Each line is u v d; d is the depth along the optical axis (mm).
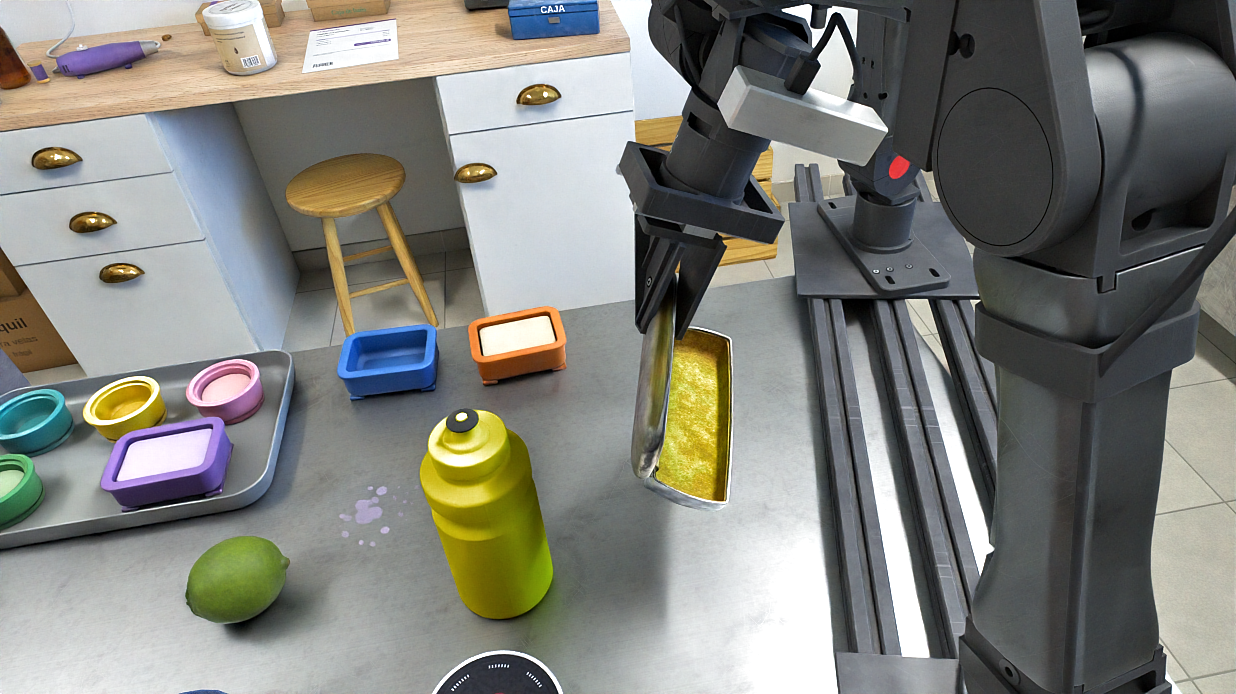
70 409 815
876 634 545
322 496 706
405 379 786
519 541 551
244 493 685
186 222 1877
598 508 676
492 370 789
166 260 1930
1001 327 304
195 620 618
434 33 1887
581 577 625
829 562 620
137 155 1761
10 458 719
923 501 621
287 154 2360
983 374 728
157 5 2058
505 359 781
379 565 646
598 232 2080
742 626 584
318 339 2322
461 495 514
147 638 609
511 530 539
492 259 2079
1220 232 229
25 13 2021
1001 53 252
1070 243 266
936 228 901
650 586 615
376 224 2551
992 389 709
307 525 682
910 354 752
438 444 519
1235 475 1734
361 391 790
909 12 322
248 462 741
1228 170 263
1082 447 282
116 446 715
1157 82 251
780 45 454
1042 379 292
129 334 2042
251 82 1721
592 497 685
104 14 2051
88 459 758
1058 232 257
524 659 463
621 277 2182
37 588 651
